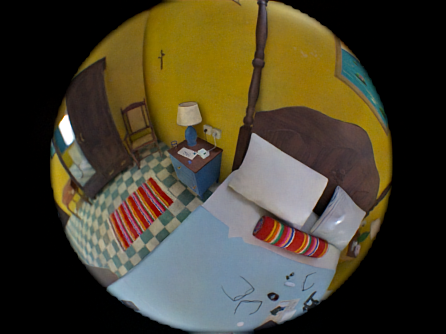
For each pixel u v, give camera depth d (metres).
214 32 0.363
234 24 0.258
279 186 0.535
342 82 0.160
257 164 0.611
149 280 0.234
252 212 0.656
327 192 0.500
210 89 0.768
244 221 0.610
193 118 0.853
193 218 0.596
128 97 1.263
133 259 0.589
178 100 1.084
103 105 0.655
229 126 0.897
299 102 0.448
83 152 0.574
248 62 0.465
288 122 0.503
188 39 0.474
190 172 0.945
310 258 0.347
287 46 0.248
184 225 0.557
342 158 0.339
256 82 0.467
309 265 0.303
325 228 0.374
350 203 0.291
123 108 1.296
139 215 1.049
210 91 0.781
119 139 1.167
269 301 0.167
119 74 0.775
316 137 0.428
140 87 1.356
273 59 0.366
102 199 0.999
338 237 0.277
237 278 0.342
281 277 0.303
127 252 0.622
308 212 0.463
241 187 0.663
